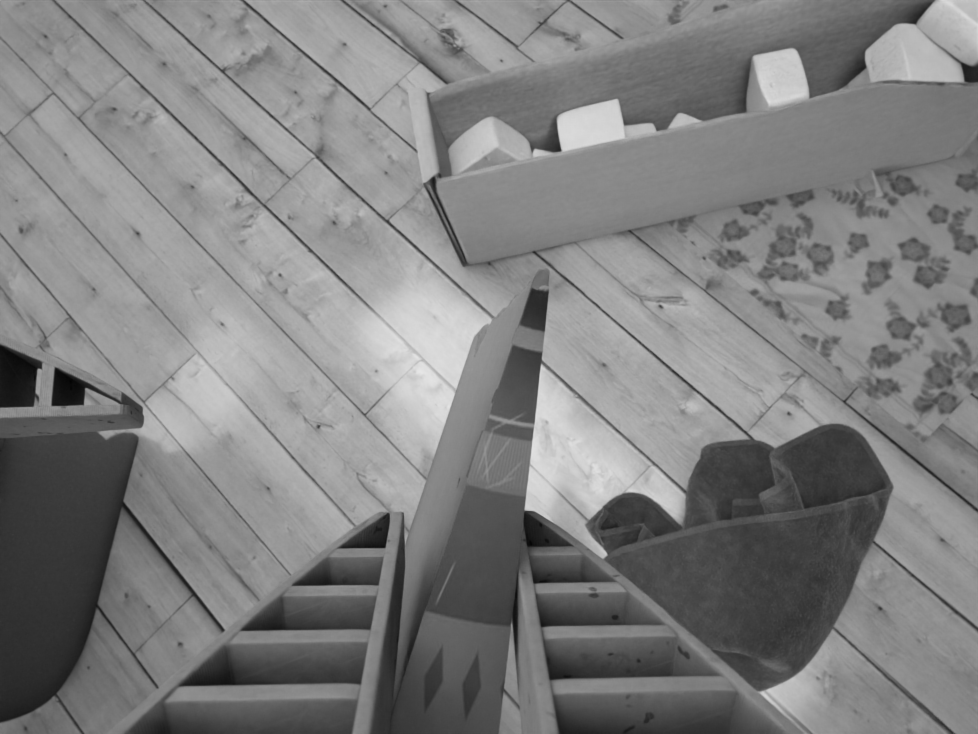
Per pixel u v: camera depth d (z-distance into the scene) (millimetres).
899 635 399
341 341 490
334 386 483
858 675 397
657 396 451
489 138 420
